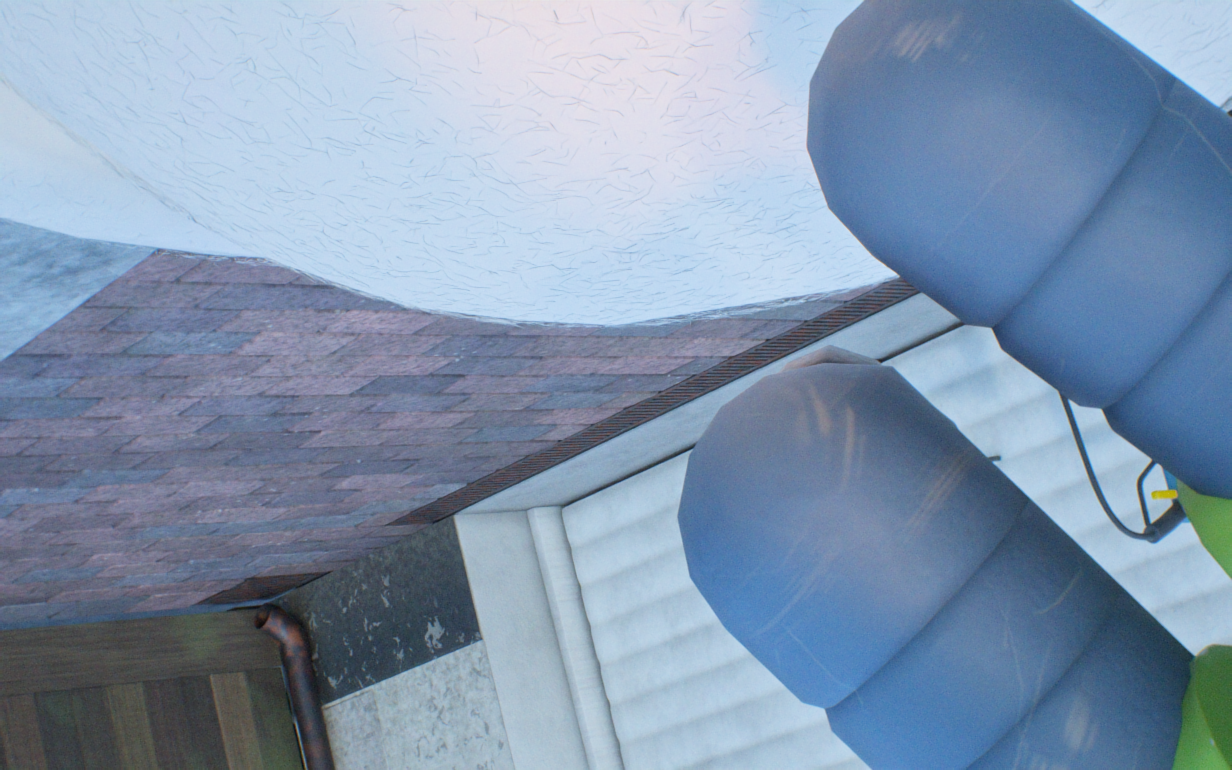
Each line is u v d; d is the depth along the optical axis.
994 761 0.101
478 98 0.141
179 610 6.132
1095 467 4.771
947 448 0.103
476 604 5.609
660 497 5.607
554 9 0.133
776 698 5.360
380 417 4.589
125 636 5.820
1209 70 0.162
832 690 0.104
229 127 0.152
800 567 0.101
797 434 0.102
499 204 0.154
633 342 4.511
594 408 4.967
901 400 0.104
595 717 5.702
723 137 0.147
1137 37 0.149
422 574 5.729
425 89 0.141
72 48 0.153
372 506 5.337
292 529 5.376
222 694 5.964
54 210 0.214
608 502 5.727
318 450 4.721
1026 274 0.098
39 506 4.601
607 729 5.716
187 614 6.211
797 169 0.153
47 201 0.213
